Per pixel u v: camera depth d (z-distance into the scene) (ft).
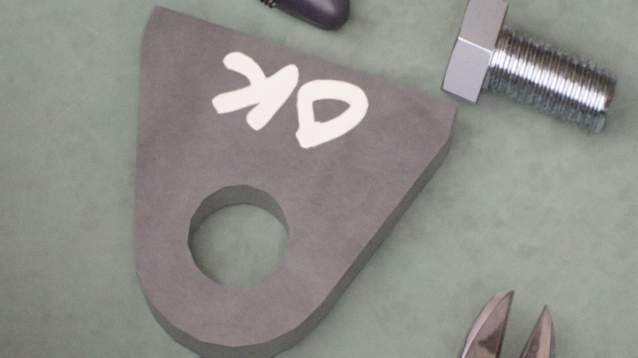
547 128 1.815
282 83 1.793
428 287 1.740
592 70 1.775
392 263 1.751
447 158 1.801
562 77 1.766
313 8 1.829
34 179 1.797
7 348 1.718
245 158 1.759
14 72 1.851
